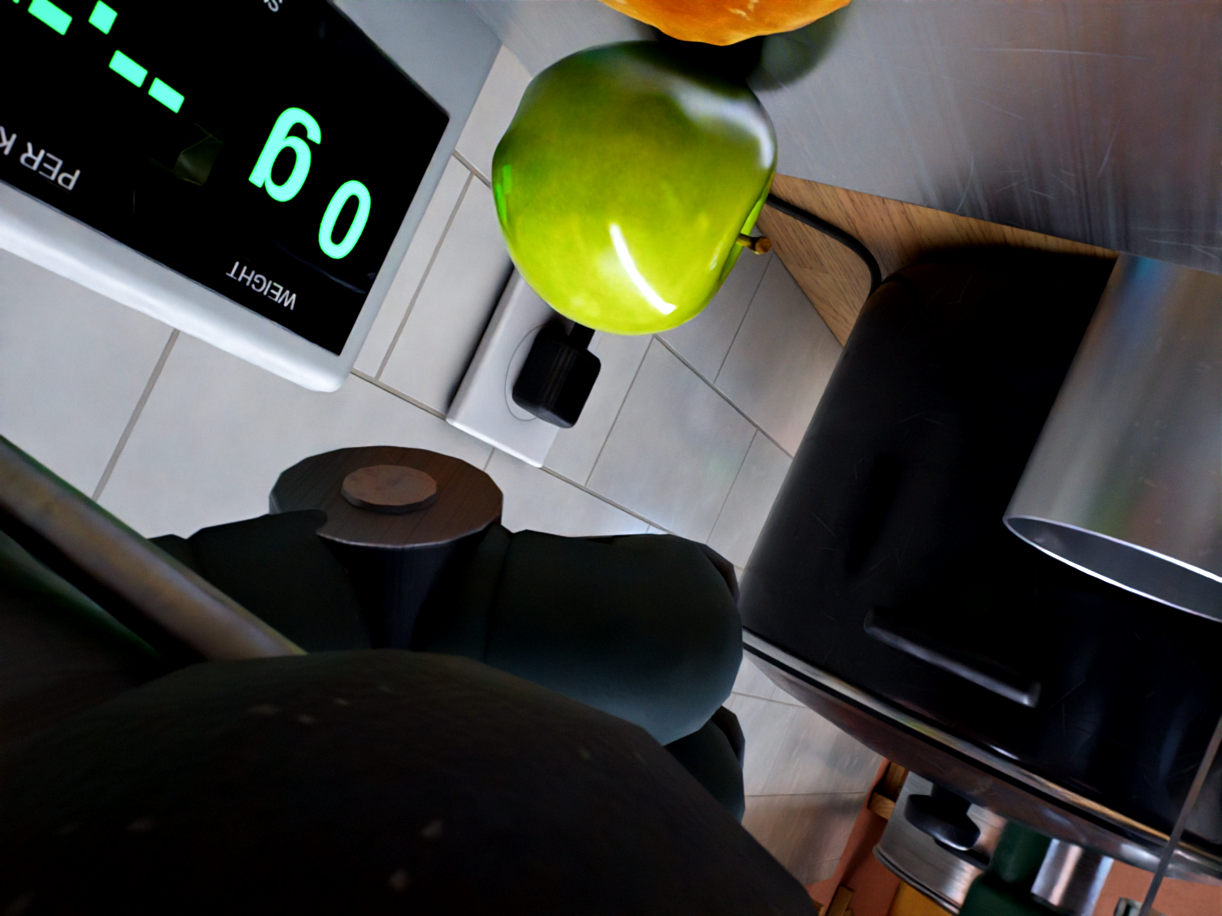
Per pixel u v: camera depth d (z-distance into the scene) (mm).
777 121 288
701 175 240
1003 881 933
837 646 540
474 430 519
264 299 295
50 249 246
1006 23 205
